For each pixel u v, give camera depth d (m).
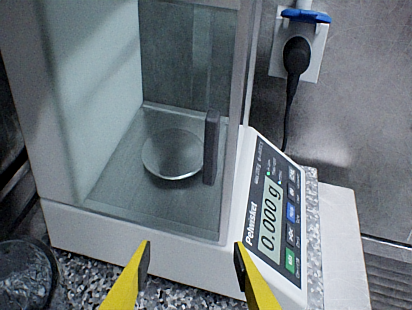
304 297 0.403
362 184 0.712
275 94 0.662
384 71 0.595
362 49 0.586
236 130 0.308
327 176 0.722
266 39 0.616
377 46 0.579
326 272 0.549
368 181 0.705
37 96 0.342
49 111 0.347
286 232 0.446
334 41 0.591
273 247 0.418
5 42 0.320
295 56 0.531
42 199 0.420
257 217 0.433
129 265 0.163
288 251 0.427
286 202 0.484
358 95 0.626
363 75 0.607
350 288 0.531
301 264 0.431
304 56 0.528
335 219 0.627
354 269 0.555
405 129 0.635
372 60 0.591
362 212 0.745
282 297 0.399
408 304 0.849
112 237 0.420
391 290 0.842
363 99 0.627
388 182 0.695
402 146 0.652
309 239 0.510
